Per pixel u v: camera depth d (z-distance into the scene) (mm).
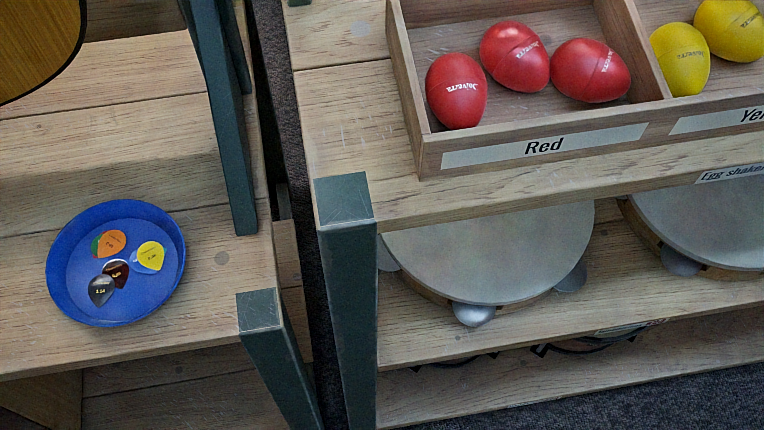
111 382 1169
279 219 1404
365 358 765
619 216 893
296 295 1235
